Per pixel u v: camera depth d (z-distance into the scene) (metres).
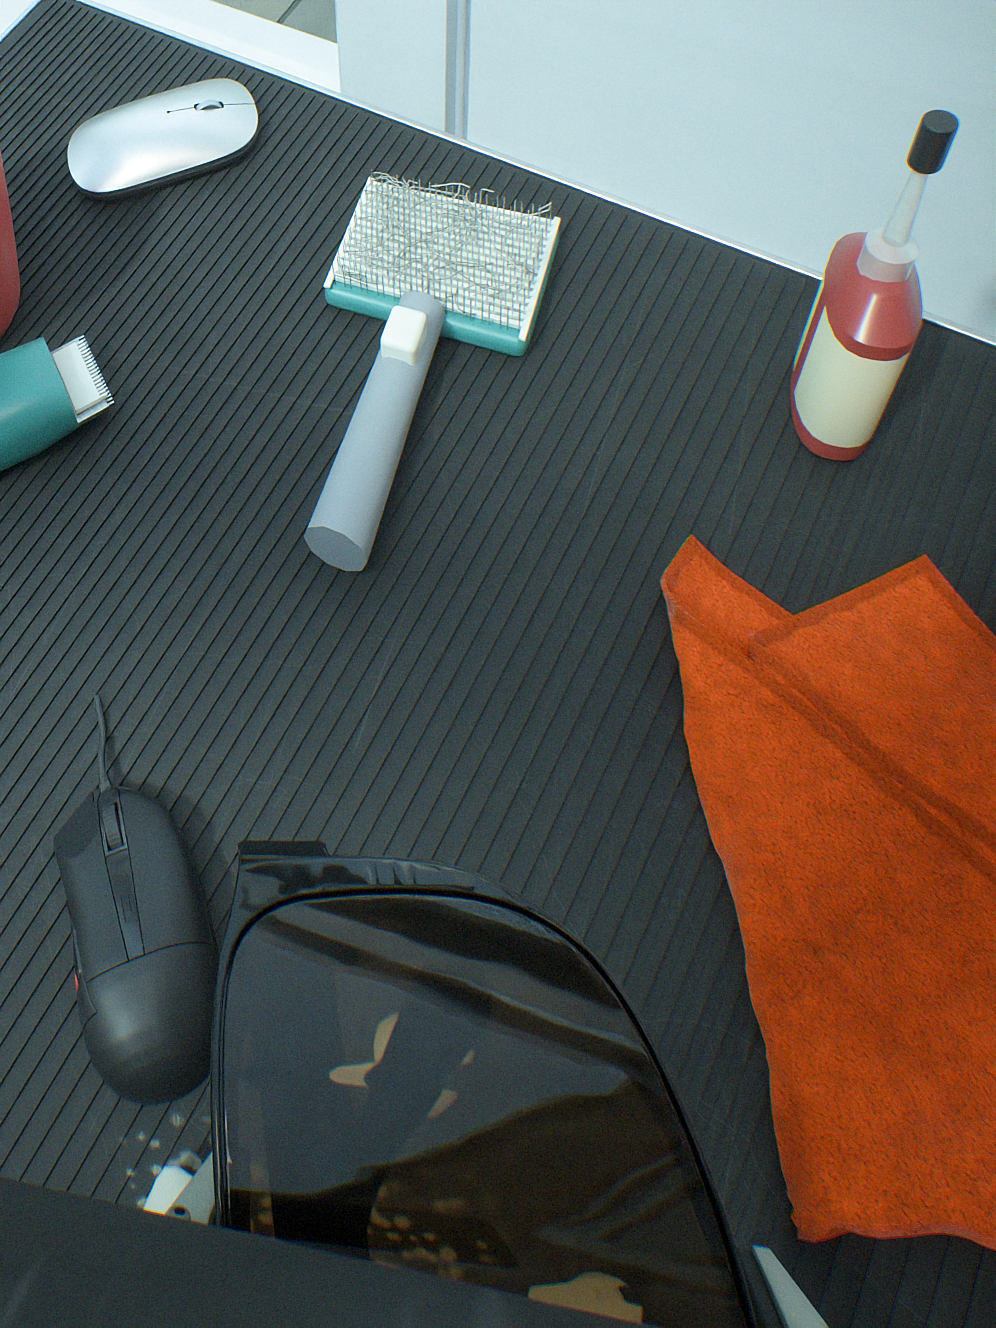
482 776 0.387
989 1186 0.278
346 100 0.605
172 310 0.546
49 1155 0.351
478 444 0.464
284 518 0.464
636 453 0.443
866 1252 0.295
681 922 0.348
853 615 0.386
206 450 0.493
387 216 0.515
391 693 0.411
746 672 0.370
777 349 0.457
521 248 0.502
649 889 0.355
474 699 0.404
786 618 0.388
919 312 0.379
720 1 0.567
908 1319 0.286
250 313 0.533
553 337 0.485
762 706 0.364
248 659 0.433
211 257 0.561
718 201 0.641
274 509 0.468
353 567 0.438
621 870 0.361
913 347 0.443
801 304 0.466
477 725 0.398
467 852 0.375
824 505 0.415
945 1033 0.304
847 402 0.398
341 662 0.422
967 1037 0.303
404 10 0.692
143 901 0.366
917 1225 0.279
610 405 0.459
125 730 0.427
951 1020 0.306
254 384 0.509
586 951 0.131
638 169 0.666
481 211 0.506
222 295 0.546
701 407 0.448
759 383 0.450
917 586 0.387
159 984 0.348
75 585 0.469
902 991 0.312
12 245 0.545
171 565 0.465
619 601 0.412
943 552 0.393
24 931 0.392
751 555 0.410
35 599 0.471
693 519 0.422
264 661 0.431
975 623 0.375
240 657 0.433
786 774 0.351
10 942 0.391
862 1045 0.305
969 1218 0.275
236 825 0.398
